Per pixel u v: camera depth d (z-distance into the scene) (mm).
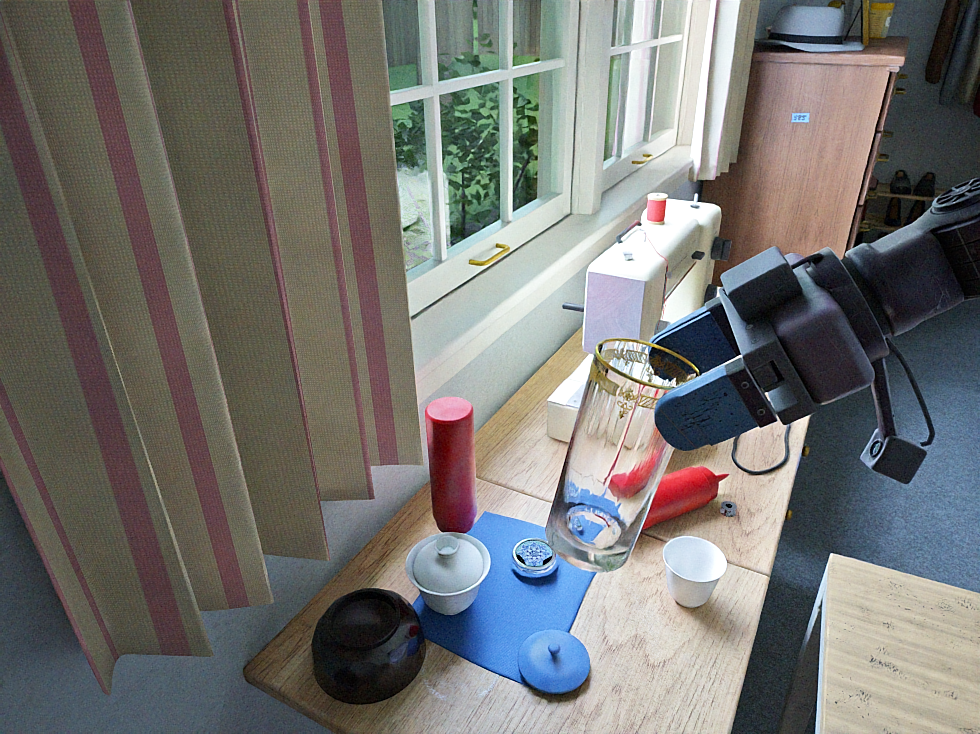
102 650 528
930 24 3501
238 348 543
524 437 1080
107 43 380
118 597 521
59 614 534
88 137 399
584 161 1358
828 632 700
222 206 487
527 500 946
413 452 765
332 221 575
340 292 607
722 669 708
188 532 549
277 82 520
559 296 1332
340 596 800
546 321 1302
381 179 616
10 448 436
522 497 952
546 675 687
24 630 512
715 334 446
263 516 629
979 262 345
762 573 828
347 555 877
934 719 615
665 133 1905
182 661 662
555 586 809
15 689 516
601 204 1473
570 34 1220
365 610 715
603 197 1522
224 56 438
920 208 3787
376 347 700
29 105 345
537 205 1280
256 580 585
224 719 737
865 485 2149
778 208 2106
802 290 374
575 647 715
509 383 1213
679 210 1125
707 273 1160
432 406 767
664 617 768
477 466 1016
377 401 731
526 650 715
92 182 411
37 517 457
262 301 521
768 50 1988
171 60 441
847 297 357
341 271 597
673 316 1190
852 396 2616
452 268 1041
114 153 406
